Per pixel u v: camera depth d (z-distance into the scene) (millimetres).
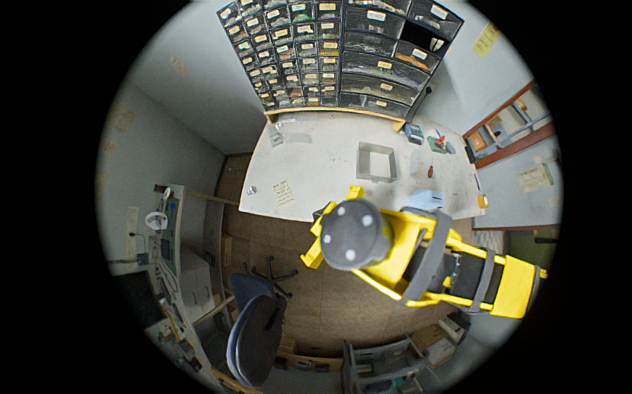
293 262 963
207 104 430
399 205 371
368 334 651
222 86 353
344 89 313
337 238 84
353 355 427
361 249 65
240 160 1285
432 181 396
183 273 260
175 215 313
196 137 694
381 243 58
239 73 318
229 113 591
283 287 875
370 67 243
